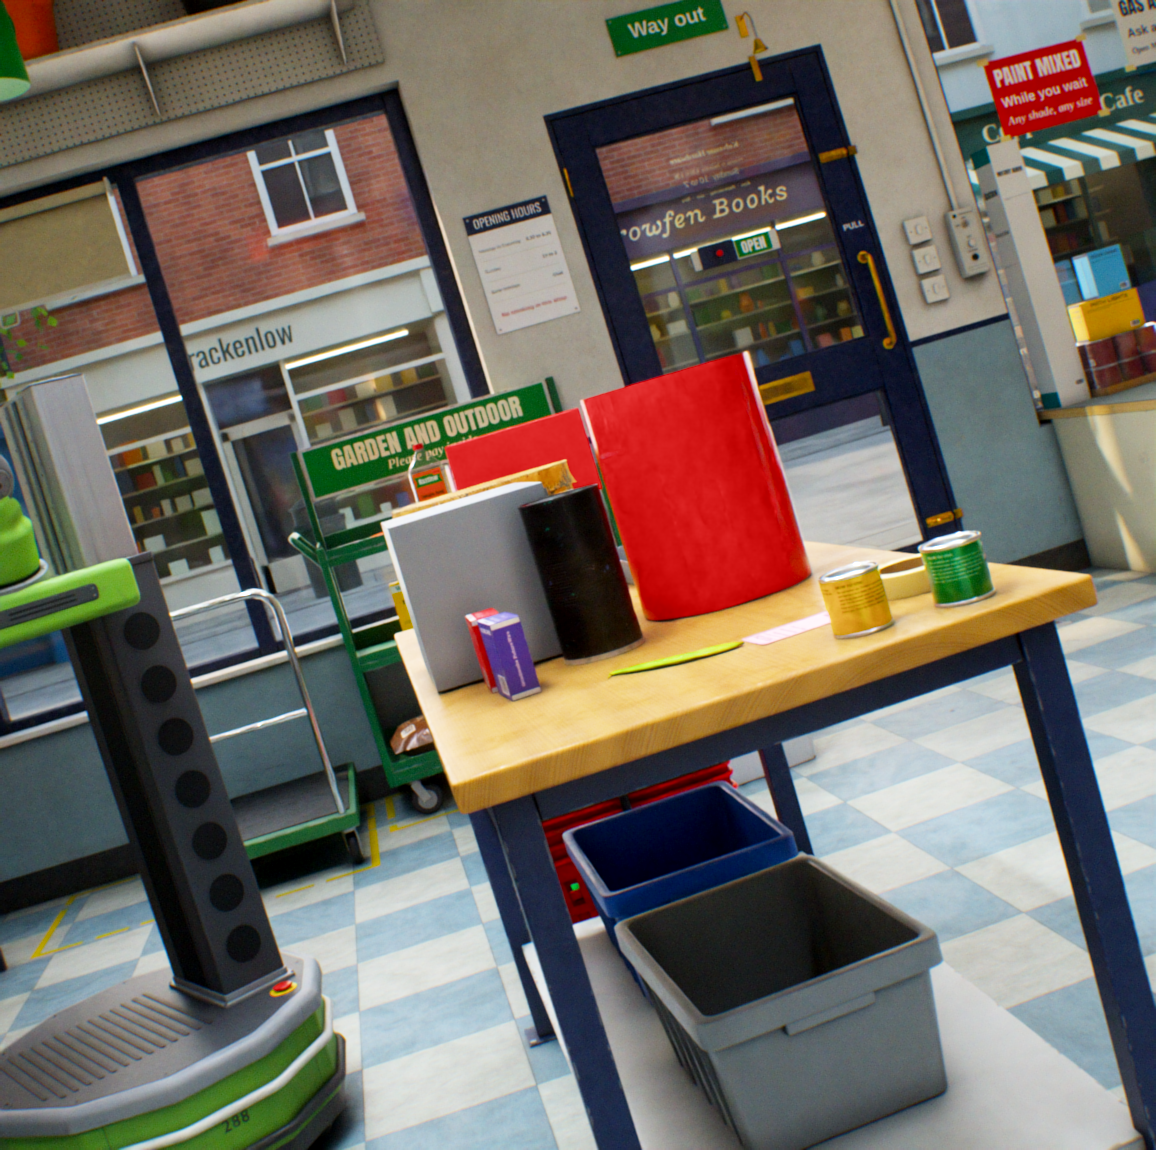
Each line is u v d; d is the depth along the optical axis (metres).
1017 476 5.045
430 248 4.900
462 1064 2.504
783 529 1.788
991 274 5.025
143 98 4.668
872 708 1.352
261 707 4.757
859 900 1.773
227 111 4.719
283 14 4.582
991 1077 1.610
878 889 2.738
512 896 2.504
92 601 2.199
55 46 4.461
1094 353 4.950
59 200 4.668
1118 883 1.379
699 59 4.896
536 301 4.839
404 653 2.246
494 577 1.758
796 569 1.792
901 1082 1.593
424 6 4.788
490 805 1.269
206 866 2.397
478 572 1.756
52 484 2.388
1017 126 5.175
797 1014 1.549
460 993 2.845
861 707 1.351
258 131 4.832
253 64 4.707
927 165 4.993
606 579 1.667
